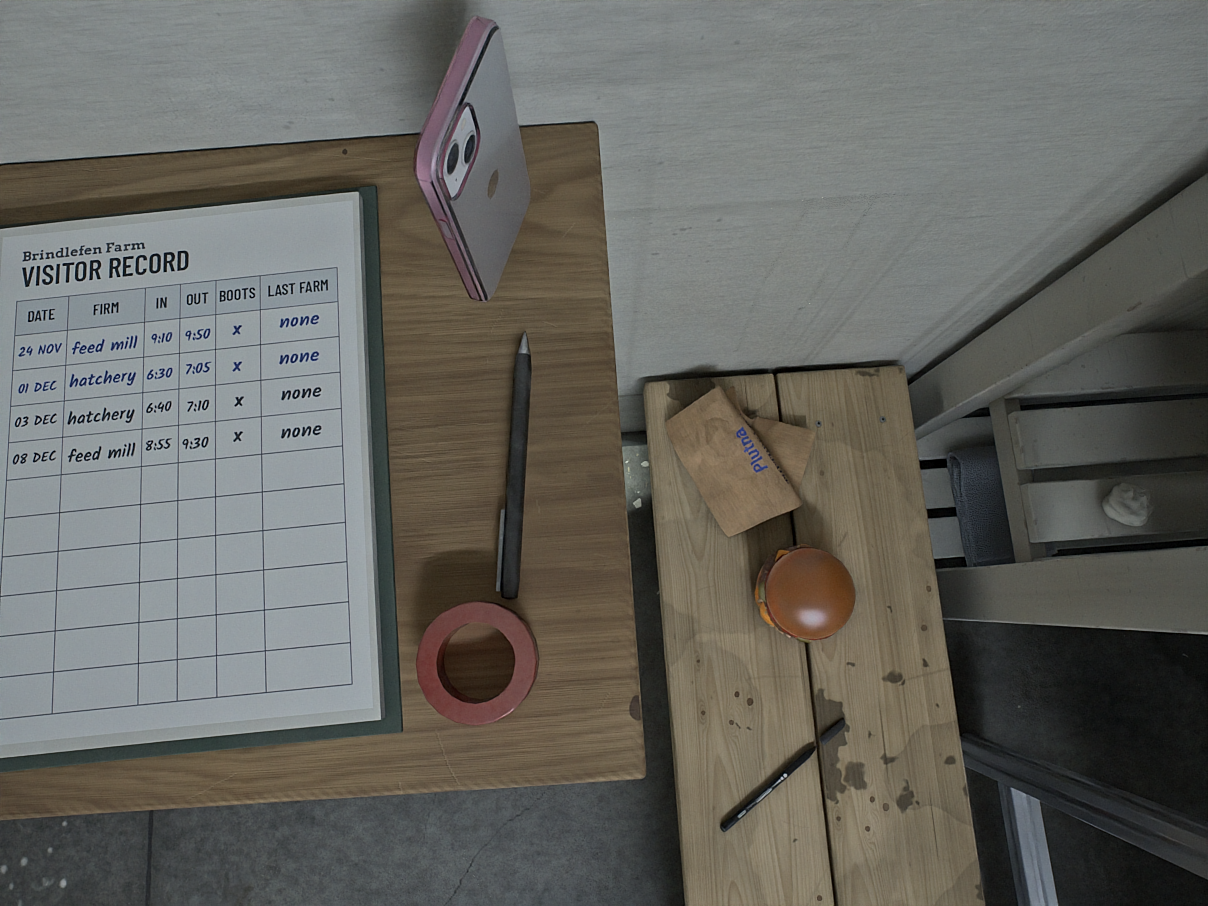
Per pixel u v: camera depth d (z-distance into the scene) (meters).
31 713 0.382
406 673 0.397
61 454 0.409
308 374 0.417
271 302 0.426
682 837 0.887
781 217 0.603
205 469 0.407
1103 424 0.902
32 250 0.433
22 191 0.455
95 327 0.423
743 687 0.920
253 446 0.409
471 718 0.374
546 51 0.402
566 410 0.425
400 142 0.459
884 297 0.789
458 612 0.385
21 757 0.387
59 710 0.382
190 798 0.385
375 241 0.443
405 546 0.411
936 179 0.560
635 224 0.598
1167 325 0.947
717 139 0.492
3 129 0.430
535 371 0.430
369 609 0.393
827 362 1.007
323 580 0.395
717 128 0.480
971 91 0.459
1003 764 1.124
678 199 0.565
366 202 0.448
